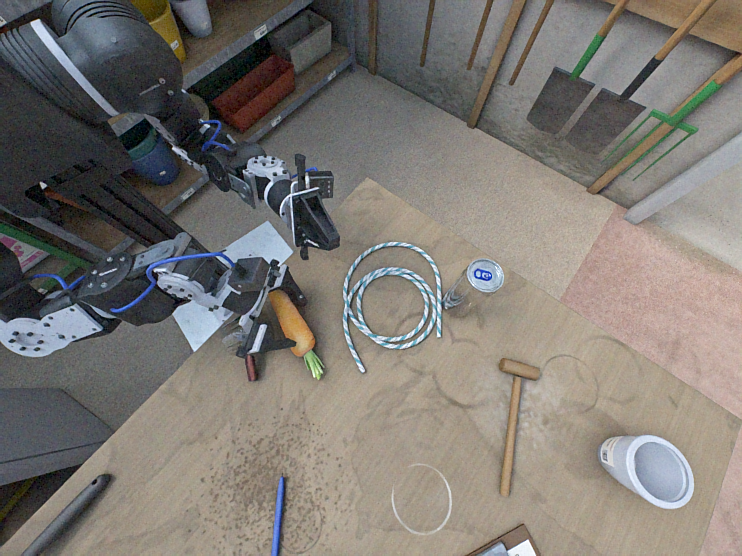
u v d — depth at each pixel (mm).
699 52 1056
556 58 1334
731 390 1298
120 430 499
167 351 1381
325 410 507
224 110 1577
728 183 1692
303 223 422
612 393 513
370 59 1955
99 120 364
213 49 1297
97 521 454
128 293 369
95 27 307
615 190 1599
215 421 503
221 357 541
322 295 582
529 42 1224
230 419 504
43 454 945
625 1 1004
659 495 412
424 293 573
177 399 516
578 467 474
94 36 307
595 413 502
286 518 454
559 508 455
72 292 363
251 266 378
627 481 414
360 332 555
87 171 400
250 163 458
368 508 457
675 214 1622
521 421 499
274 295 523
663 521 448
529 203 1656
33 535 449
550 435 491
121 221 495
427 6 1517
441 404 509
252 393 518
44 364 1365
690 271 1501
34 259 1365
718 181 1698
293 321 511
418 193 1687
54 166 350
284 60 1716
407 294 581
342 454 484
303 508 458
